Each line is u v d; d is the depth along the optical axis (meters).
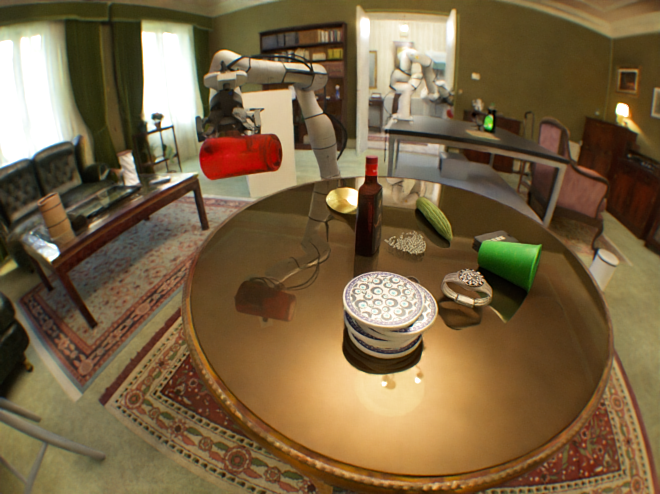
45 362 0.829
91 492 0.431
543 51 2.640
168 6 2.836
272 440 0.214
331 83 4.037
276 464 0.667
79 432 0.609
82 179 2.204
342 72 3.720
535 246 0.356
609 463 0.418
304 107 0.837
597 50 2.168
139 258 1.671
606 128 2.340
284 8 3.479
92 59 2.071
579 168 1.457
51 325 1.040
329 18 3.436
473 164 2.937
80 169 2.159
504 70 3.075
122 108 2.879
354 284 0.339
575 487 0.413
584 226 2.046
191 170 3.725
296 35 3.593
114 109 2.819
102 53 2.271
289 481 0.620
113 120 2.863
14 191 1.410
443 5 2.829
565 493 0.413
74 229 1.054
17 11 0.787
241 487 0.588
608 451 0.460
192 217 2.225
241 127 0.491
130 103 2.920
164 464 0.612
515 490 0.494
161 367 0.953
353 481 0.181
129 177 1.603
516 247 0.376
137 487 0.512
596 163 2.695
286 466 0.663
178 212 2.339
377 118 6.341
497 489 0.517
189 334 0.325
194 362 0.295
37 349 0.879
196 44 3.723
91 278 1.451
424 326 0.285
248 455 0.686
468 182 2.295
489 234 0.518
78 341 0.990
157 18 2.689
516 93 3.193
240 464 0.656
